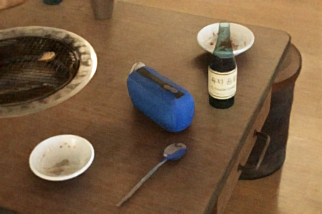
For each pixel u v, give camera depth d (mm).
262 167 2079
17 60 1483
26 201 1103
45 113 1309
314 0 3128
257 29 1557
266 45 1494
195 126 1255
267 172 2107
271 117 1940
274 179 2107
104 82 1394
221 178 1131
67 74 1509
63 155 1184
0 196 1116
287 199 2031
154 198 1096
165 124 1218
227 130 1240
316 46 2778
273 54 1461
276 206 2008
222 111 1291
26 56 1582
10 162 1189
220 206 1177
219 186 1121
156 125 1262
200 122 1264
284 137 2066
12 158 1198
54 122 1283
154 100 1209
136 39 1541
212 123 1260
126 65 1447
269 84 1376
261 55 1459
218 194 1129
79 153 1177
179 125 1210
